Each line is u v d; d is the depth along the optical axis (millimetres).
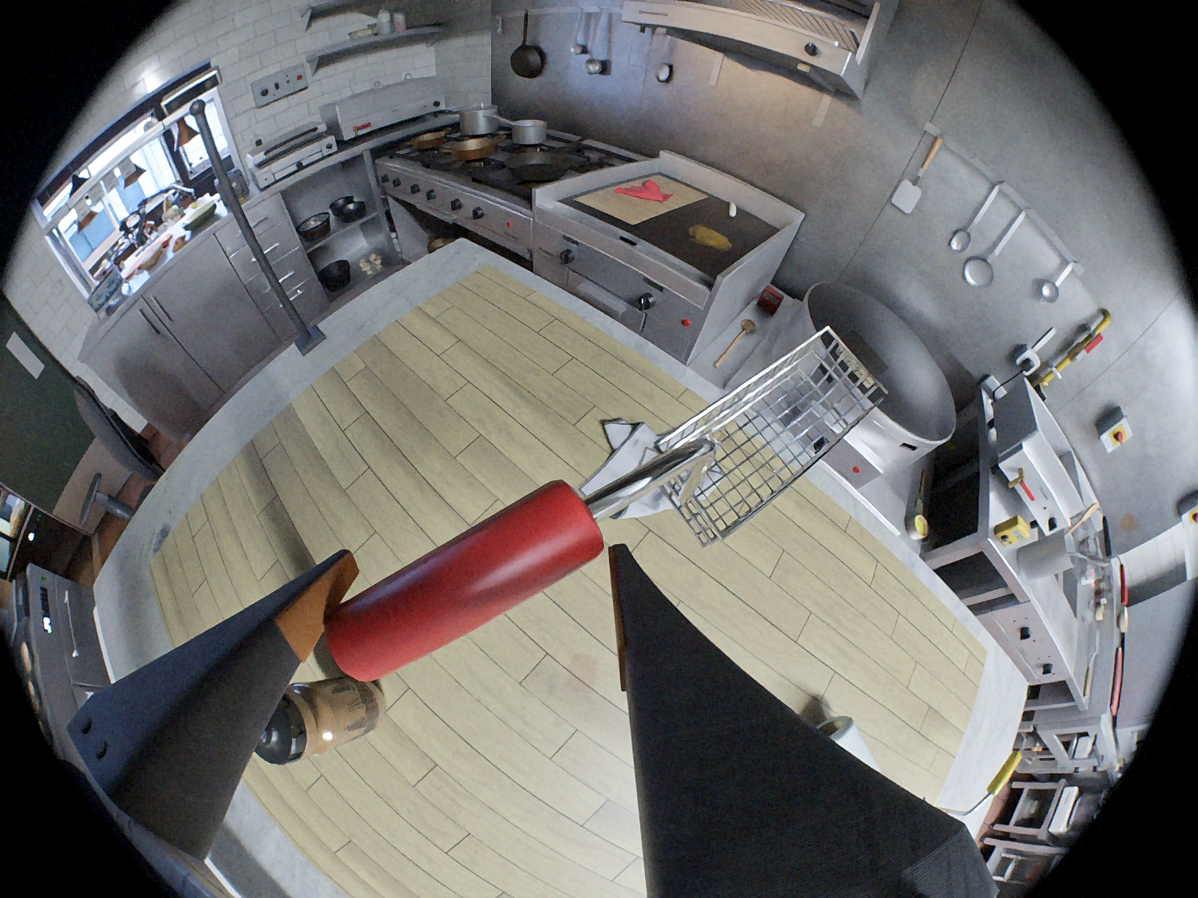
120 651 202
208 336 1052
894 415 643
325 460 459
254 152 764
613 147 1175
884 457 731
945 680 366
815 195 891
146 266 634
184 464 409
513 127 1121
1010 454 524
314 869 163
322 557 394
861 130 616
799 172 868
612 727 345
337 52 769
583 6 708
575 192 927
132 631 235
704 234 883
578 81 1041
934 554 705
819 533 486
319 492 435
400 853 220
